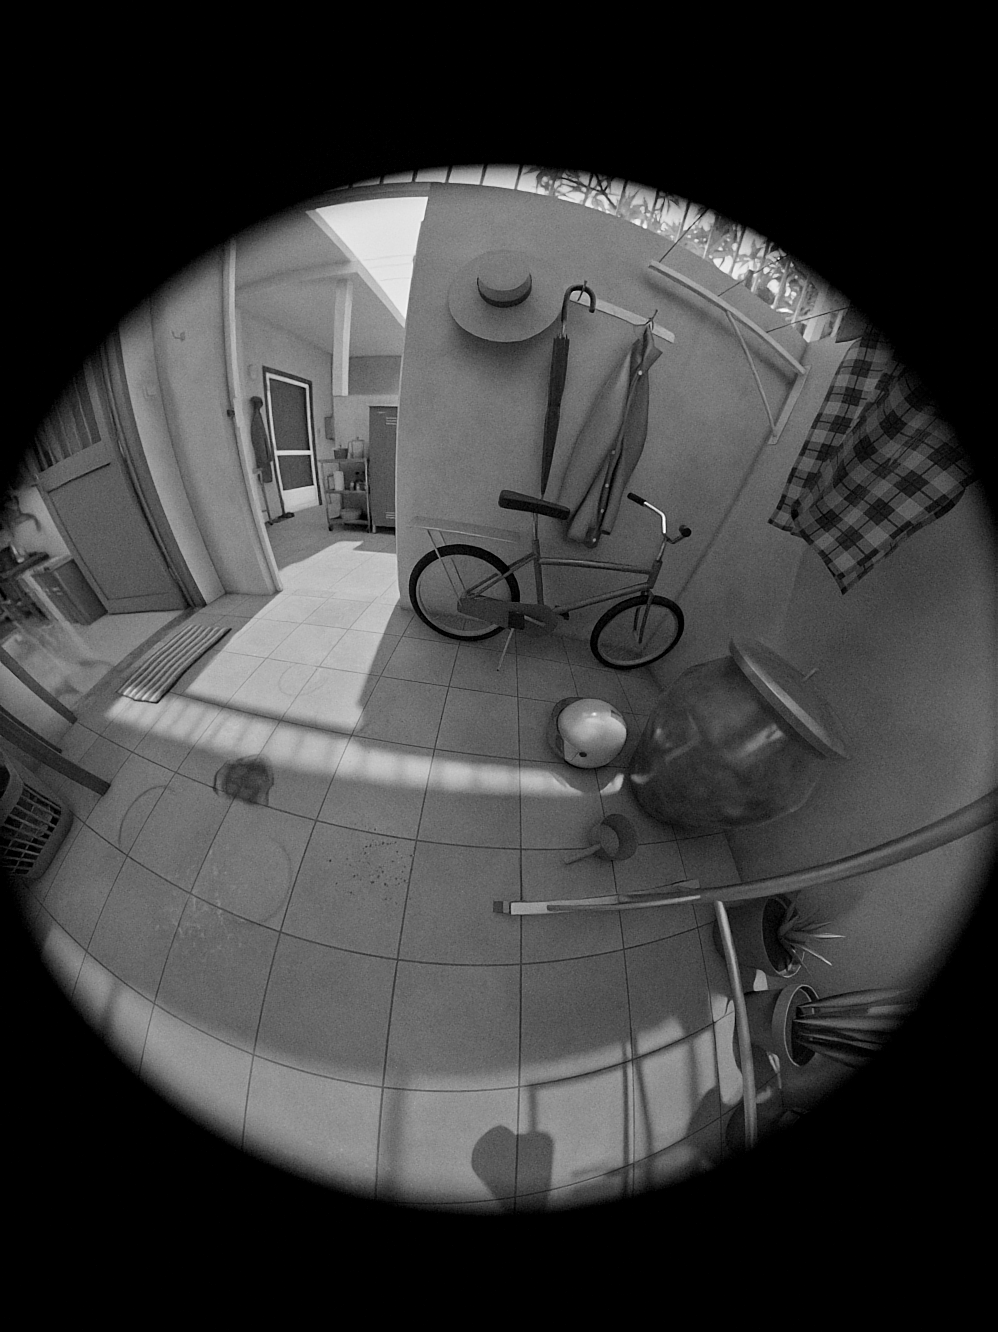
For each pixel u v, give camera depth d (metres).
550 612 1.016
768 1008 0.230
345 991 0.311
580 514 0.854
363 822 0.593
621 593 0.949
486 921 0.486
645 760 0.697
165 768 0.480
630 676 1.331
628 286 0.277
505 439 0.752
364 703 0.866
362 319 1.278
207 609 1.043
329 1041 0.224
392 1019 0.293
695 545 0.989
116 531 0.529
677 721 0.563
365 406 1.644
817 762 0.327
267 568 1.155
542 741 0.909
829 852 0.359
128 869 0.264
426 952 0.413
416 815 0.642
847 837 0.325
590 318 0.391
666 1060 0.237
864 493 0.202
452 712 0.922
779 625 0.644
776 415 0.466
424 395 0.620
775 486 0.580
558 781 0.804
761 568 0.707
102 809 0.303
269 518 2.300
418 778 0.720
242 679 0.798
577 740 0.749
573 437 0.729
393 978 0.357
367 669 0.984
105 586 0.675
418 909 0.478
